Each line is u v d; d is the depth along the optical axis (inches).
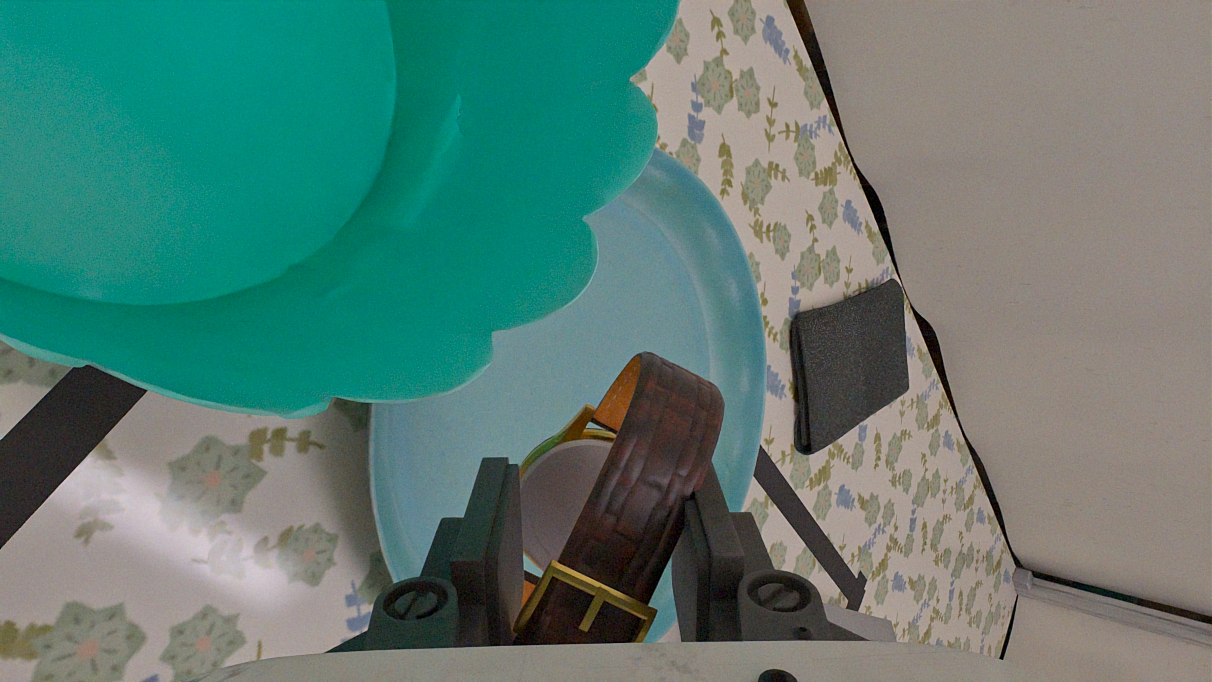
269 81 9.55
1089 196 19.13
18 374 8.10
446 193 9.47
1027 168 19.16
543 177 8.44
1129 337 22.35
